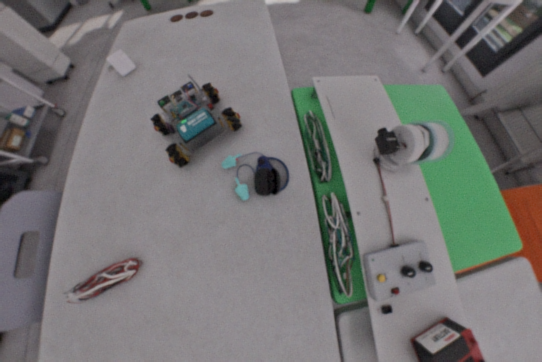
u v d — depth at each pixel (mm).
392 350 246
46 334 284
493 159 1211
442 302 265
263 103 453
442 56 1597
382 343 250
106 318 299
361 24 1765
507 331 287
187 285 323
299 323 300
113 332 291
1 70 1201
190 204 374
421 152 261
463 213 374
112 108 469
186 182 390
